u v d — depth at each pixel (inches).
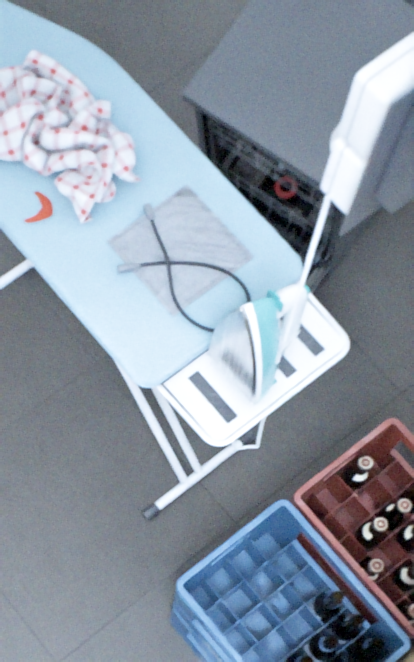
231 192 63.58
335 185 36.81
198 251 62.44
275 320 53.08
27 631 91.70
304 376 61.00
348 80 77.43
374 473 85.47
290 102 77.96
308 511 75.40
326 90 77.62
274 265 62.21
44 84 62.78
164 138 64.64
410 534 77.58
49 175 63.96
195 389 60.81
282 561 82.28
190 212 63.16
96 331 61.15
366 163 33.55
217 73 79.00
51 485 95.37
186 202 63.35
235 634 80.71
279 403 60.47
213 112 78.80
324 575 77.96
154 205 63.36
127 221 63.06
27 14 67.22
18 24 67.01
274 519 77.71
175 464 92.35
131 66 107.75
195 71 107.55
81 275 62.08
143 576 93.01
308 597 81.48
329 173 36.61
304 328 61.74
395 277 101.00
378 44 77.32
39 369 98.52
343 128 33.95
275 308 52.37
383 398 97.56
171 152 64.37
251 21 78.94
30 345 99.20
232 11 109.57
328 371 98.34
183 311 61.06
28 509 94.76
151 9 109.68
